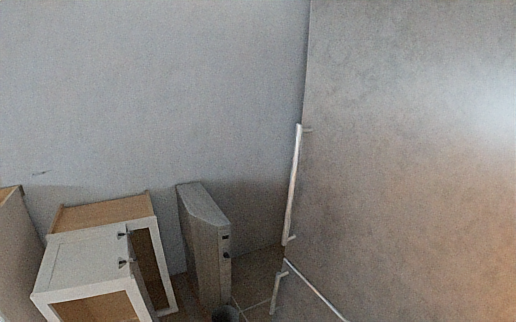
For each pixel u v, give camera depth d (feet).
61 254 2.155
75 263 2.084
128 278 2.065
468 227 1.059
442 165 1.200
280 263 5.725
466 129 1.029
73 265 2.049
